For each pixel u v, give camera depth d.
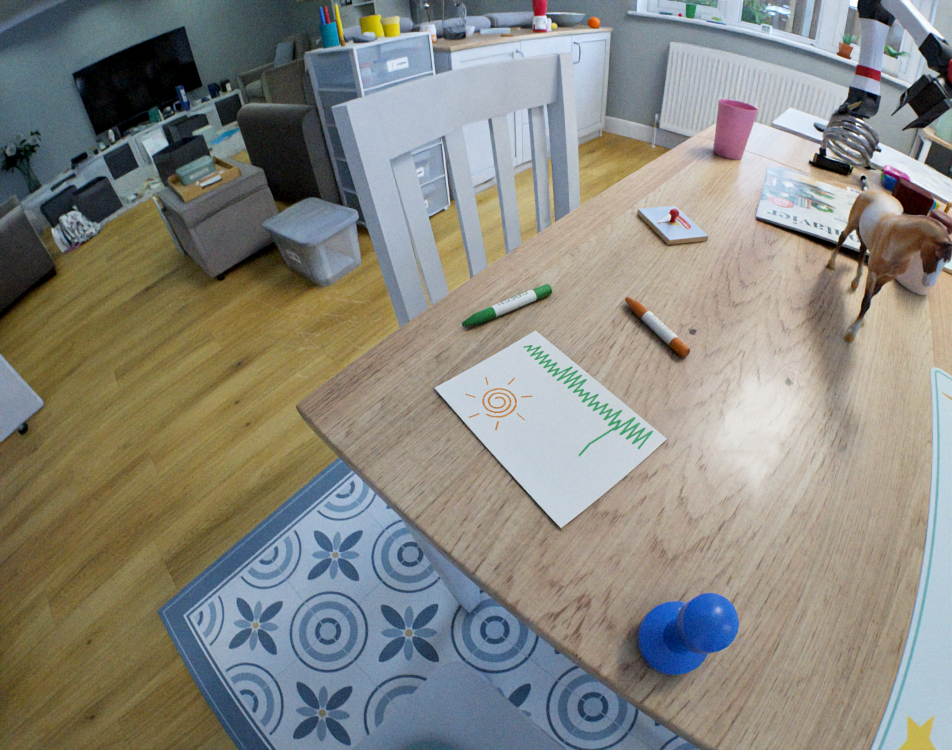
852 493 0.246
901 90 1.377
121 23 2.911
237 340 1.555
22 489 1.099
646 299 0.403
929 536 0.207
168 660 0.776
